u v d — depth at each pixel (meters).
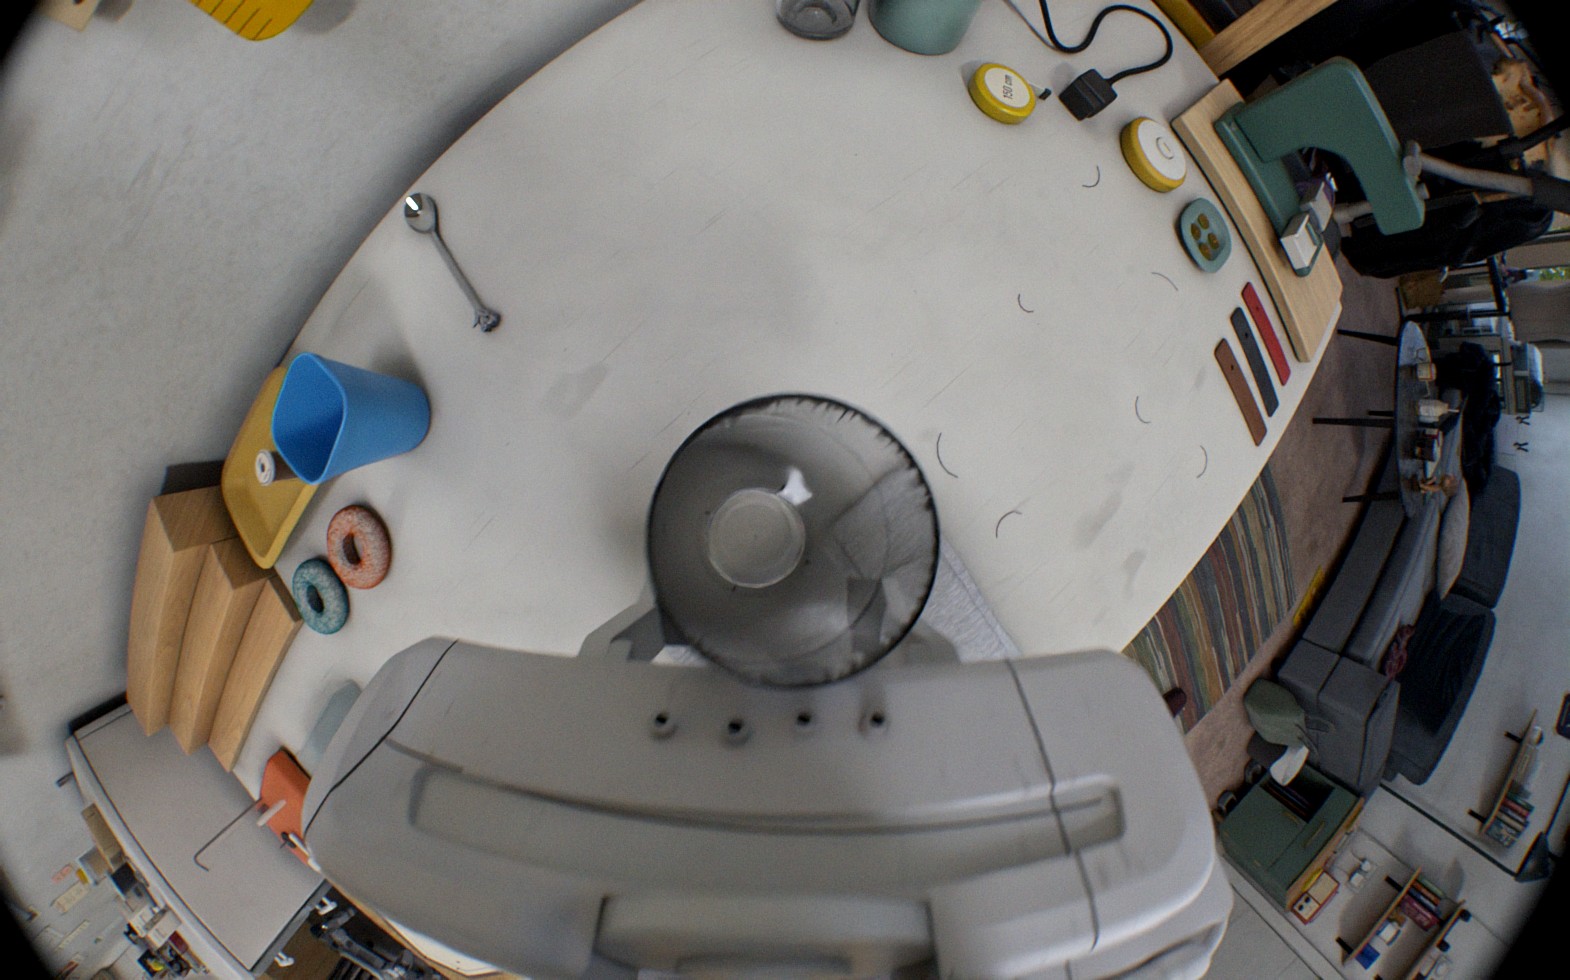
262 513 0.289
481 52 0.227
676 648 0.309
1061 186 0.291
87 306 0.079
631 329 0.293
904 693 0.101
